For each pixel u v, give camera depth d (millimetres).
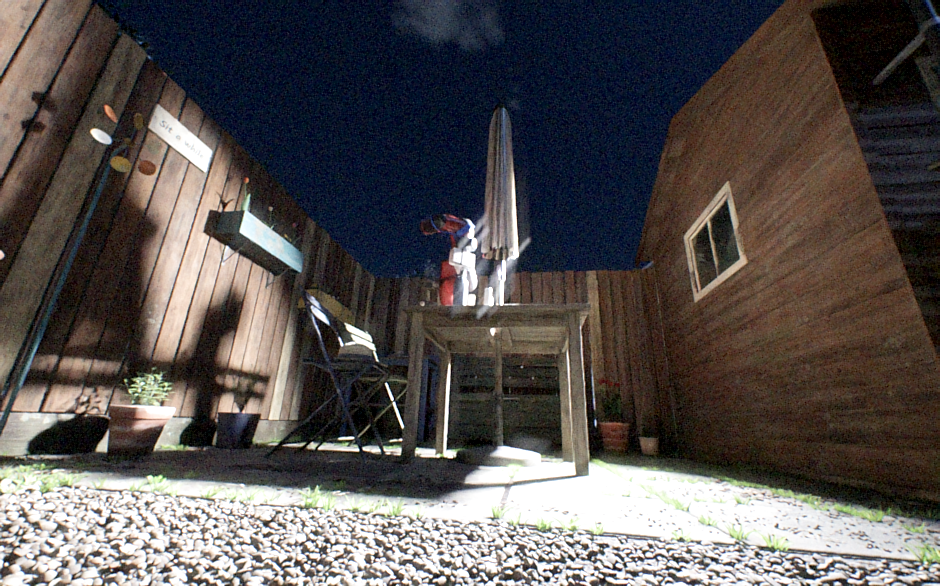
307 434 3206
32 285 1451
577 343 1742
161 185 1969
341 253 3854
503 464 1765
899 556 634
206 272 2234
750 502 1101
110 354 1715
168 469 1241
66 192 1563
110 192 1726
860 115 1585
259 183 2692
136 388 1656
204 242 2226
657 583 474
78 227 1601
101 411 1675
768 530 772
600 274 4203
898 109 1580
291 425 2995
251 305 2590
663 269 3846
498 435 1987
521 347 2466
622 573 524
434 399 3996
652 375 3771
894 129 1558
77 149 1604
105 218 1704
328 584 429
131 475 1095
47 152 1503
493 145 2580
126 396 1781
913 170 1488
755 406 2313
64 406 1542
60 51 1551
